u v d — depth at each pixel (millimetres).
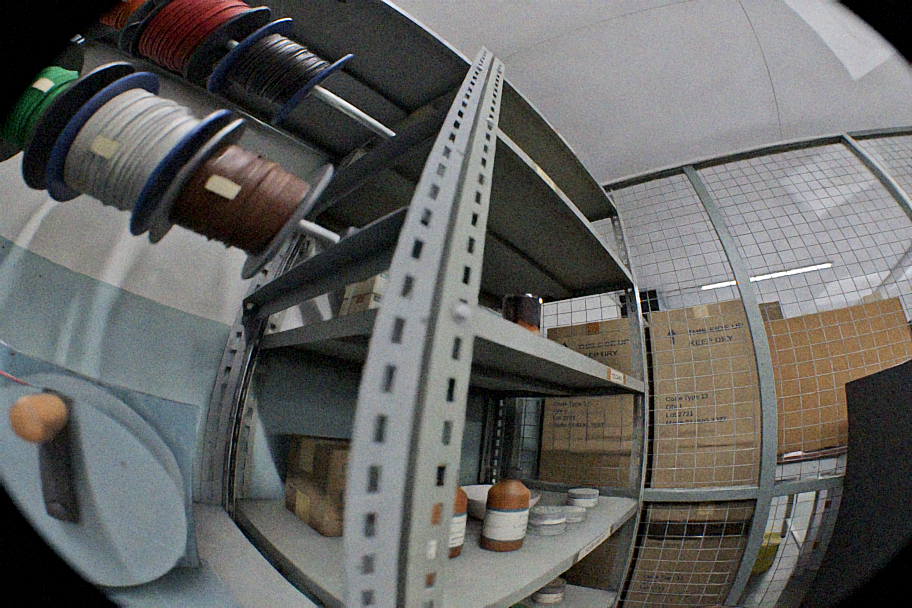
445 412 216
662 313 1028
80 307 268
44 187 101
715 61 597
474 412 909
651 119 937
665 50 617
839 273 1700
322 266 350
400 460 176
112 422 114
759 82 612
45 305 214
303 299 379
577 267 841
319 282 369
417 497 174
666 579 544
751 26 389
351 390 638
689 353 914
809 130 722
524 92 904
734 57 550
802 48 373
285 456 480
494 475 847
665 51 621
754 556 362
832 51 305
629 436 910
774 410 559
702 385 843
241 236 224
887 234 1093
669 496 605
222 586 118
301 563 211
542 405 1210
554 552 318
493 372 586
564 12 546
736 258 780
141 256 364
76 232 262
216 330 457
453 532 311
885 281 1591
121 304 329
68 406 84
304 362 557
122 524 79
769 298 2316
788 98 623
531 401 1156
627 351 1057
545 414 1122
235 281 502
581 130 1055
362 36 375
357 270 317
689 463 745
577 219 601
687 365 902
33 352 183
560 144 770
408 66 460
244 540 244
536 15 572
